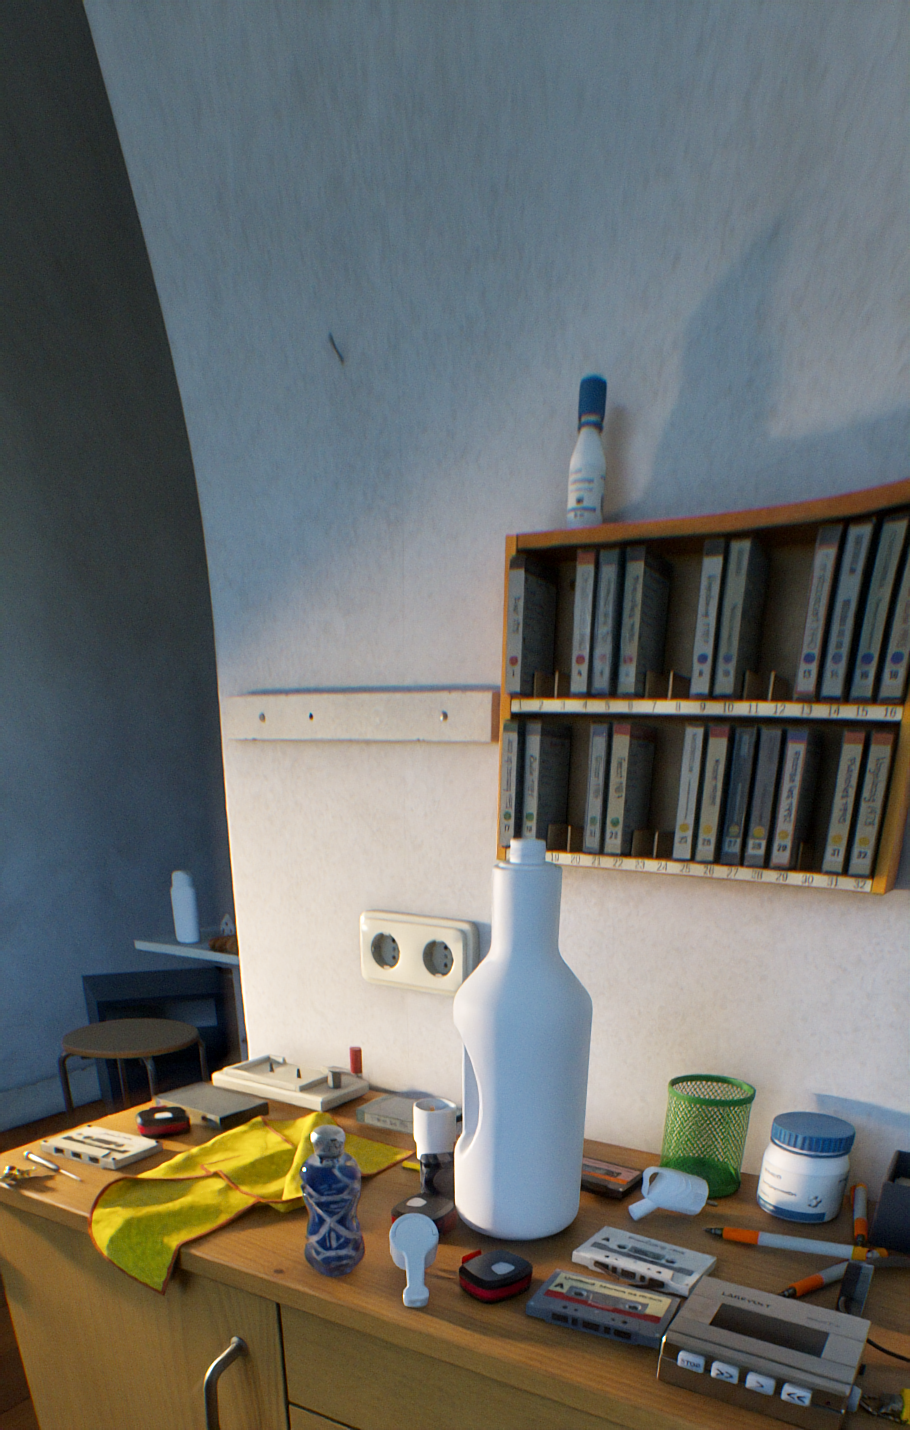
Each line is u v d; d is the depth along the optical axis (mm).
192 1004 3294
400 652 894
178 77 832
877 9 643
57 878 2974
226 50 810
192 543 3110
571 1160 728
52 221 2729
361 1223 771
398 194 771
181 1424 842
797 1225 802
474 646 857
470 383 777
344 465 851
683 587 749
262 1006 1161
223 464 909
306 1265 701
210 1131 952
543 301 738
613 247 711
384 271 788
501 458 783
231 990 2940
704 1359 557
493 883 652
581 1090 708
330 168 791
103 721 2972
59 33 2786
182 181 851
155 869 3321
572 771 854
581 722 833
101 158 2840
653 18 685
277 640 953
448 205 755
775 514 656
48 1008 3070
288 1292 677
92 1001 2860
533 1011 652
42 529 2693
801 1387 534
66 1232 811
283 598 931
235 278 849
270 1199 786
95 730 2954
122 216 2874
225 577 953
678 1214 813
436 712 883
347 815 995
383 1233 756
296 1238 741
